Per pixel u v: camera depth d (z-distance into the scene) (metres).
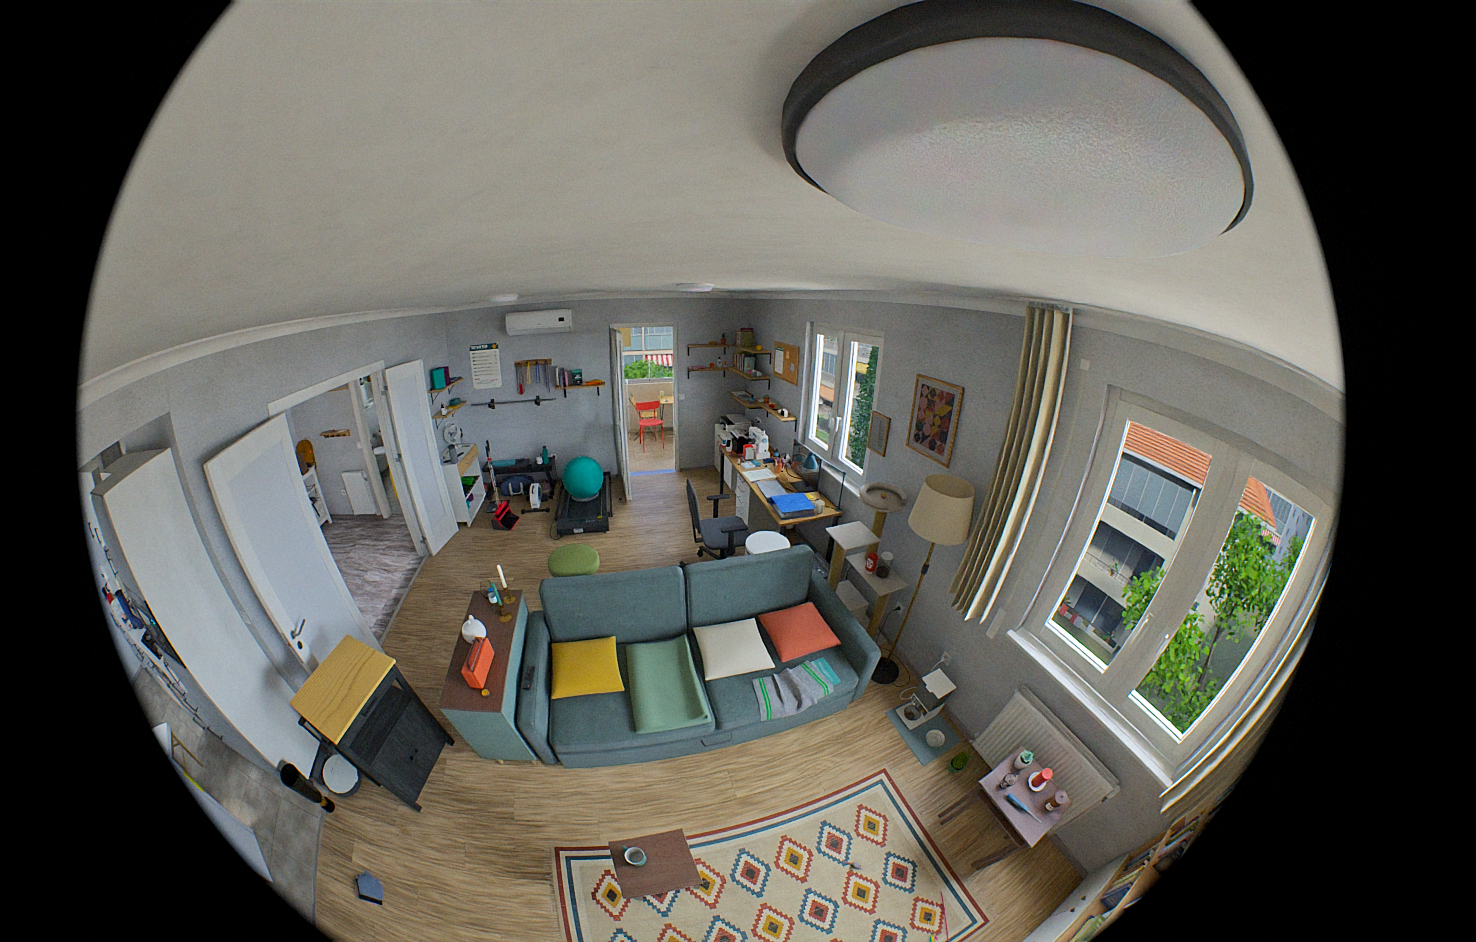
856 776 1.511
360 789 0.858
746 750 1.769
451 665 1.437
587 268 1.546
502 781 1.356
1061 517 1.263
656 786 1.517
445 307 4.030
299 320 1.442
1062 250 0.295
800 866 1.006
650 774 1.591
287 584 1.078
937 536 1.713
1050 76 0.076
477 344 4.343
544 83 0.183
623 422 4.407
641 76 0.193
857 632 2.015
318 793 0.570
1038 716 1.065
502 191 0.407
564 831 1.149
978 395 1.781
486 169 0.320
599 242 0.906
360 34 0.062
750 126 0.278
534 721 1.386
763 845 1.155
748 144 0.320
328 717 0.752
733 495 4.974
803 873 0.962
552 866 0.918
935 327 2.051
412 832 0.787
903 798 1.292
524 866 0.872
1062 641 1.170
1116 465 1.028
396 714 1.148
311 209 0.239
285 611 0.971
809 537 3.867
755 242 0.937
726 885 0.927
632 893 0.699
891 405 2.540
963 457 1.913
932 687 1.745
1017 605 1.459
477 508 4.165
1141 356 0.836
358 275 0.744
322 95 0.088
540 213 0.554
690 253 1.181
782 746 1.782
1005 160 0.154
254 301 0.526
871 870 0.900
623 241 0.914
